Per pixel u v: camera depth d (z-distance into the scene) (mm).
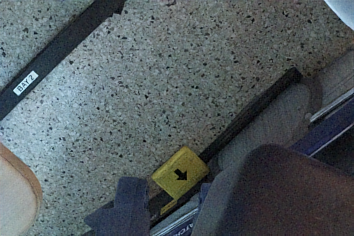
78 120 1405
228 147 1191
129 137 1421
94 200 1512
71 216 1540
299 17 1265
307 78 1146
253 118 1180
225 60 1320
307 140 826
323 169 58
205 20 1278
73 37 1226
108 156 1449
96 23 1210
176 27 1289
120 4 1190
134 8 1272
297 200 56
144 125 1405
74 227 1557
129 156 1446
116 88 1363
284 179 57
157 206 1260
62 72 1349
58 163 1465
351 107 799
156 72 1340
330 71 1117
